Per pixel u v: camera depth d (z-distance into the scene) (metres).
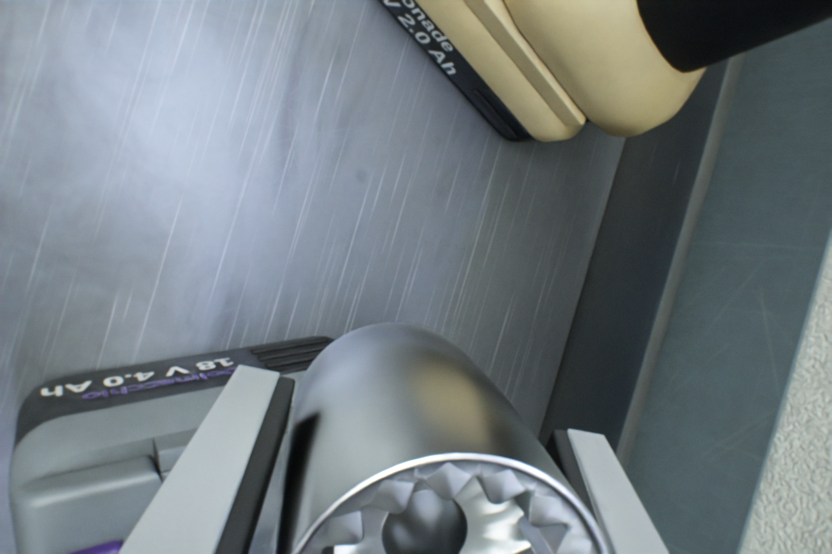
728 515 0.258
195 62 0.206
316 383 0.074
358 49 0.236
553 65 0.218
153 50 0.199
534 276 0.302
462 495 0.060
